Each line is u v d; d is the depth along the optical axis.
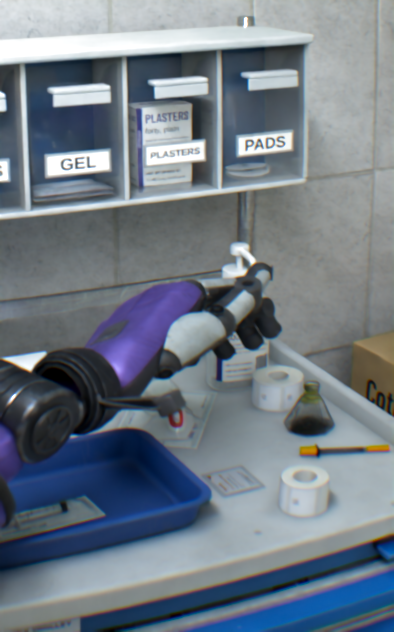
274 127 1.316
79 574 0.893
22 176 1.155
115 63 1.183
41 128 1.250
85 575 0.891
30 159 1.251
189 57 1.269
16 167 1.175
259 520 0.972
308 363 1.300
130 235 1.412
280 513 0.982
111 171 1.222
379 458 1.079
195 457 1.118
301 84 1.245
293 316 1.509
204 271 1.453
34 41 1.224
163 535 0.956
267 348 1.293
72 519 0.988
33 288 1.382
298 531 0.944
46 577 0.889
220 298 1.102
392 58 1.497
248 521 0.972
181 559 0.910
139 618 0.913
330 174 1.492
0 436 0.847
